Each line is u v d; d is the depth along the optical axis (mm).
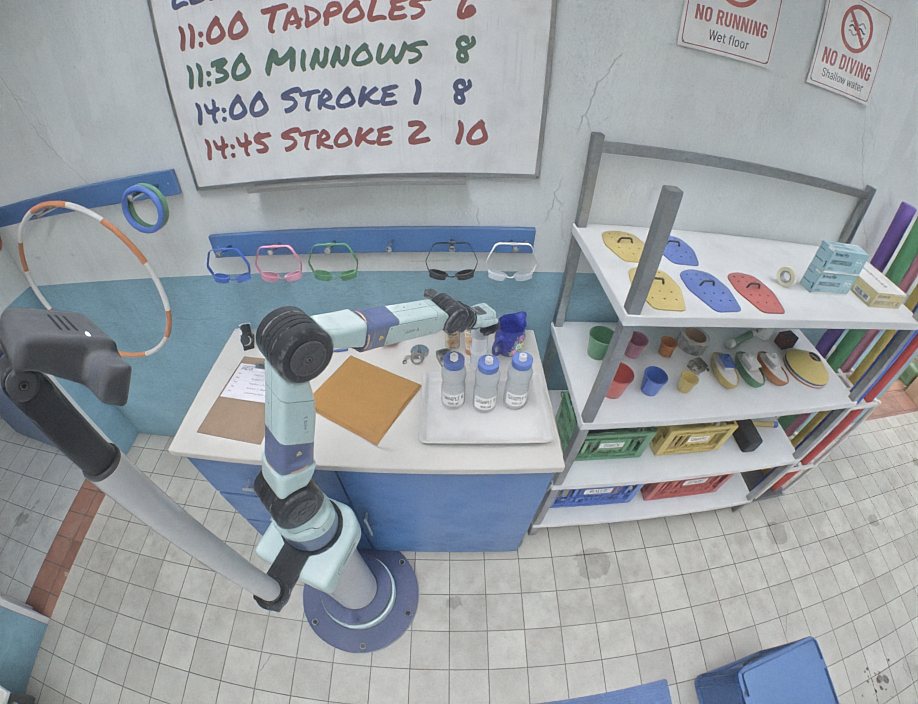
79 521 1481
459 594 1398
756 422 1357
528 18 717
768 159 894
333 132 901
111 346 298
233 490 1123
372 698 1085
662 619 1252
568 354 1194
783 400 1012
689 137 885
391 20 726
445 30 741
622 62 777
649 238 645
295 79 807
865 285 788
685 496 1538
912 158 786
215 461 994
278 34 733
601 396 917
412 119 882
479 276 1212
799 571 1285
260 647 1193
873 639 933
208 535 513
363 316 672
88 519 1500
